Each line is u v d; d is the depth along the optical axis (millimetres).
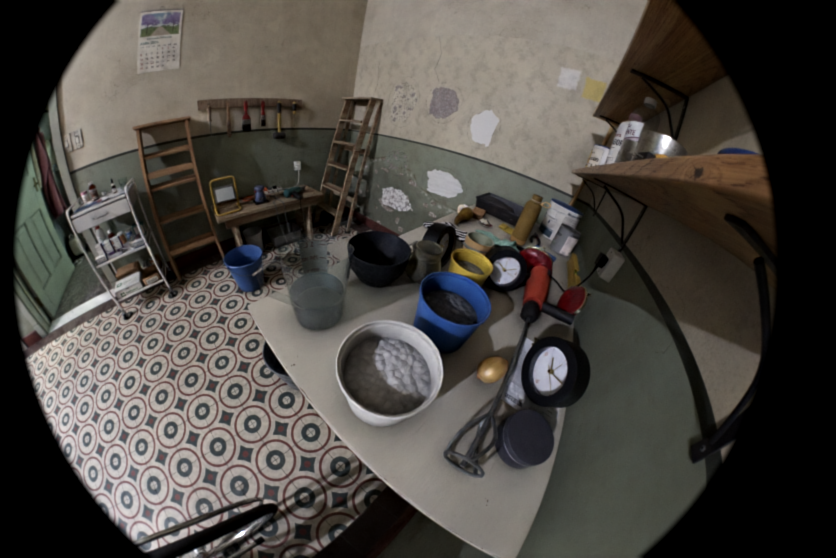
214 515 197
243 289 1295
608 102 468
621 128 384
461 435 247
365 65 1586
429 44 1175
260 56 1030
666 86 186
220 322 1076
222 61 866
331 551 371
